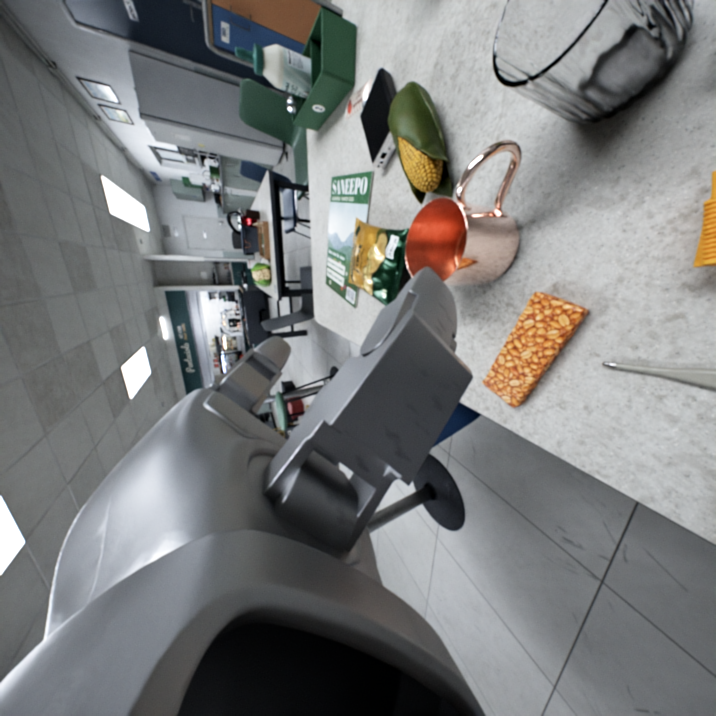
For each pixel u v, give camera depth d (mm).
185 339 6469
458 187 195
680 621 667
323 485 56
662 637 702
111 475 57
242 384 119
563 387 226
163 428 63
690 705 669
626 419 191
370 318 531
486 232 217
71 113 3369
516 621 1119
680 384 166
